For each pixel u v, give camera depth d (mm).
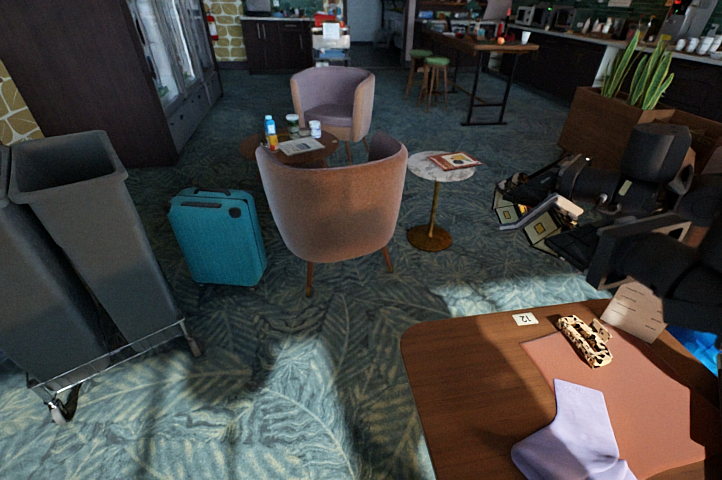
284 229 1643
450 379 661
